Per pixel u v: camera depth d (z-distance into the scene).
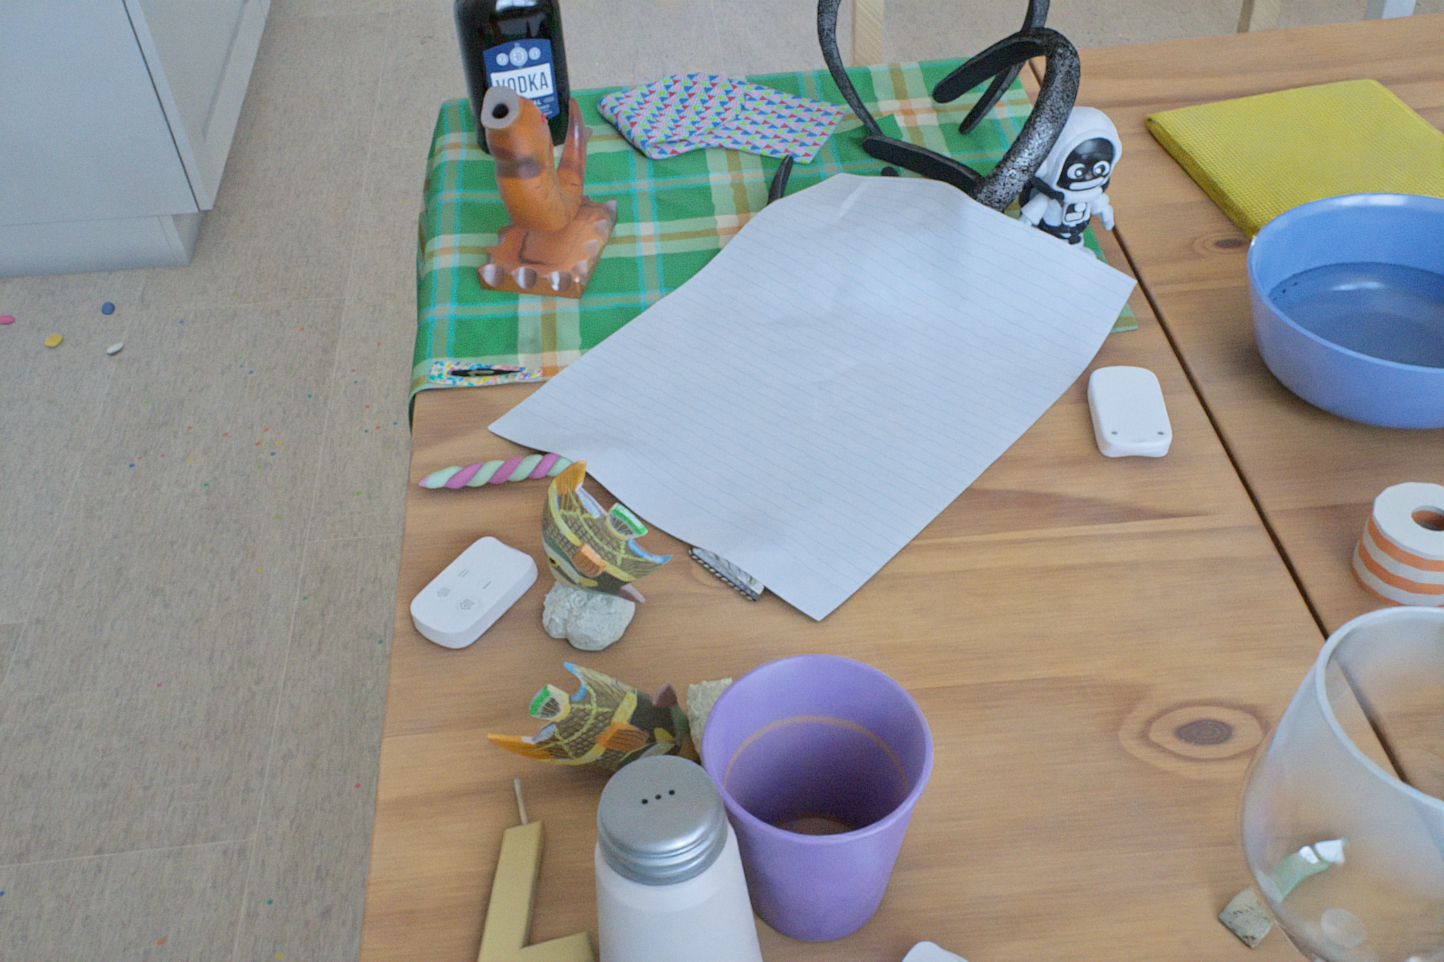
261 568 1.698
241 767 1.495
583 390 0.744
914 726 0.481
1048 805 0.554
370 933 0.528
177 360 1.992
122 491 1.805
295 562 1.703
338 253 2.164
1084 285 0.748
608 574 0.595
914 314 0.771
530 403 0.738
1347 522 0.654
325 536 1.732
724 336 0.769
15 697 1.576
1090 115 0.740
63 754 1.518
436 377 0.748
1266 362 0.701
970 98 0.938
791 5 2.684
